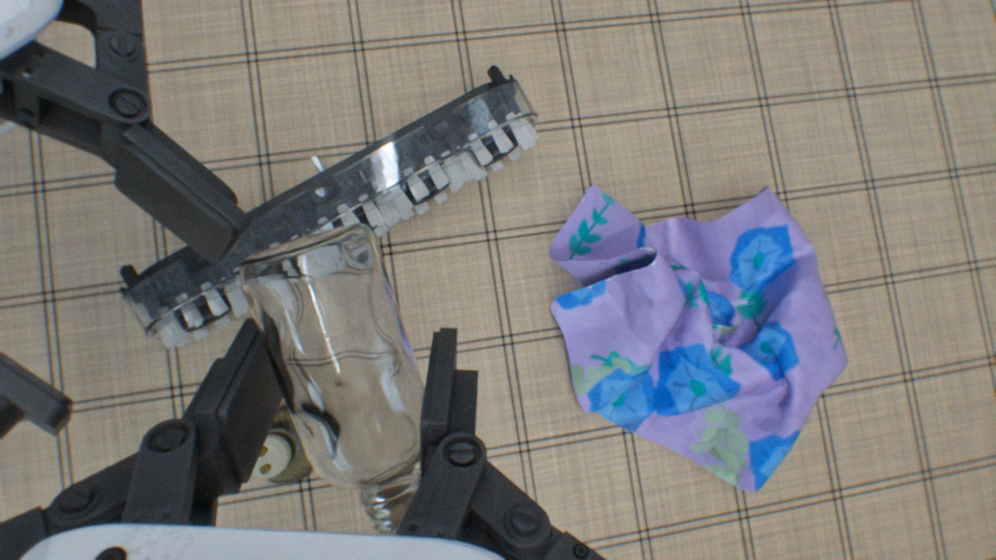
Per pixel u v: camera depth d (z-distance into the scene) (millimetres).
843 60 460
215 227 174
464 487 137
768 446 377
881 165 455
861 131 456
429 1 430
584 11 441
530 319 416
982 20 477
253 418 169
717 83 447
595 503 409
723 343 395
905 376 441
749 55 452
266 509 387
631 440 415
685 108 442
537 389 412
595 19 442
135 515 127
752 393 382
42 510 136
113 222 393
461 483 138
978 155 465
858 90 459
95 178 395
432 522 130
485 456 145
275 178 407
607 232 398
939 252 453
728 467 393
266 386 179
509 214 421
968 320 450
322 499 391
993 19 478
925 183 457
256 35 415
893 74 463
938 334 447
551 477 407
